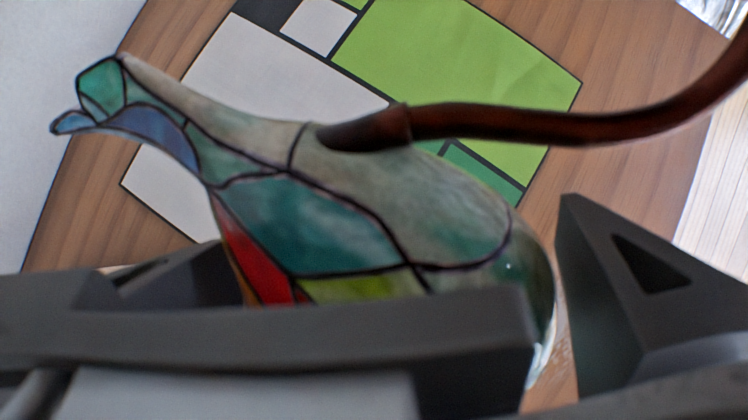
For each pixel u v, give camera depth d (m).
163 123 0.078
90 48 0.251
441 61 0.287
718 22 0.678
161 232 0.281
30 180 0.252
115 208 0.280
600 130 0.069
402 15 0.286
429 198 0.074
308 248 0.072
